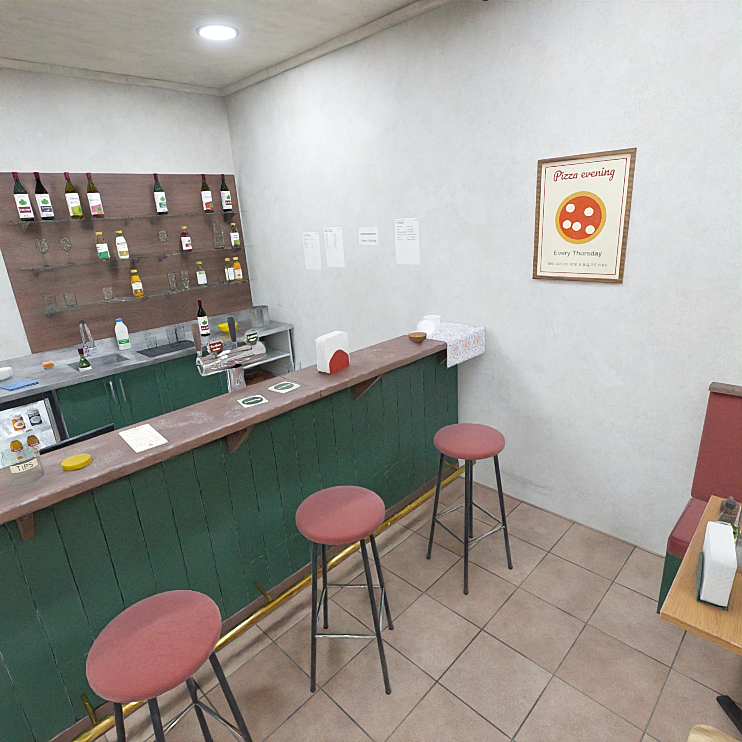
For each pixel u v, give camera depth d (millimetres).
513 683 1895
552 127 2331
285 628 2216
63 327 3559
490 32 2417
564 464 2780
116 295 3780
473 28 2471
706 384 2165
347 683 1937
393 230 3209
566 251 2440
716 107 1885
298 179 3746
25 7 2385
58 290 3494
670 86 1968
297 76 3452
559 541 2667
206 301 4328
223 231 4324
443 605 2290
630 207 2181
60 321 3538
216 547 2018
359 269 3538
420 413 2901
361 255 3484
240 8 2551
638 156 2113
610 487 2620
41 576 1553
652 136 2057
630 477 2526
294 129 3624
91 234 3581
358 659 2038
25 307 3371
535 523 2830
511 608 2246
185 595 1432
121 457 1524
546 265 2533
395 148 3018
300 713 1832
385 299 3434
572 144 2289
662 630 2084
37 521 1516
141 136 3726
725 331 2062
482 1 2403
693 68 1902
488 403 3043
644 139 2081
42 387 3008
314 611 1821
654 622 2125
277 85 3626
